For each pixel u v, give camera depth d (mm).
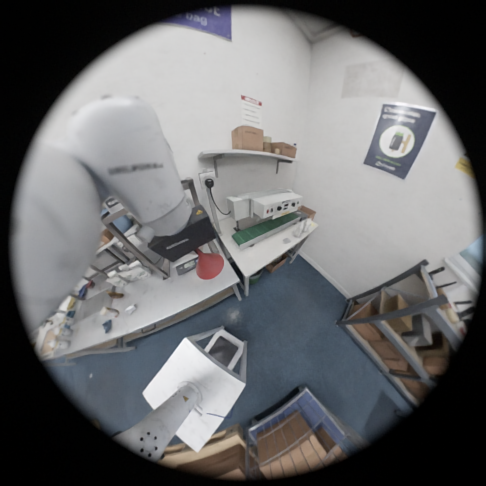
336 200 832
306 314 969
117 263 469
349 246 866
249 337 833
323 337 719
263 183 972
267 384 444
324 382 340
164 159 54
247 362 629
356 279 848
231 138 517
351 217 749
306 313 978
